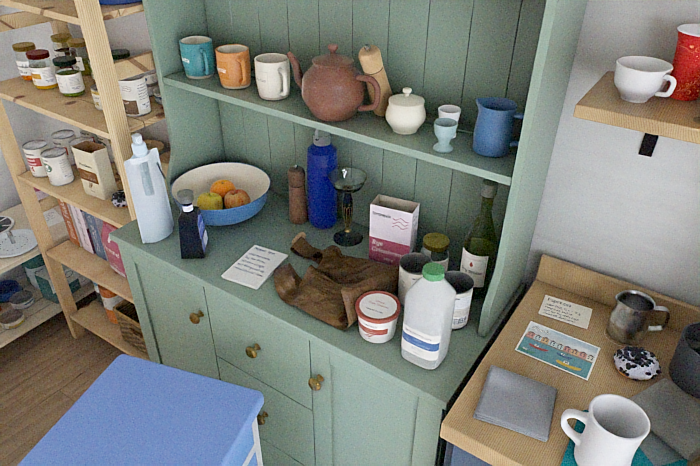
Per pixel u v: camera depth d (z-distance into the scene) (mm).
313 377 1364
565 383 1120
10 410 2165
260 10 1469
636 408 922
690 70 943
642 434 880
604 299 1305
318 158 1473
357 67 1384
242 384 1588
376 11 1285
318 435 1482
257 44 1530
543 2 1081
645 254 1239
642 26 1041
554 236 1341
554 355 1180
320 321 1300
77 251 2204
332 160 1489
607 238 1270
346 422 1391
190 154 1706
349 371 1269
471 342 1250
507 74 1184
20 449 2029
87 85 1854
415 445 1259
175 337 1705
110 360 2371
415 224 1418
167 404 1271
